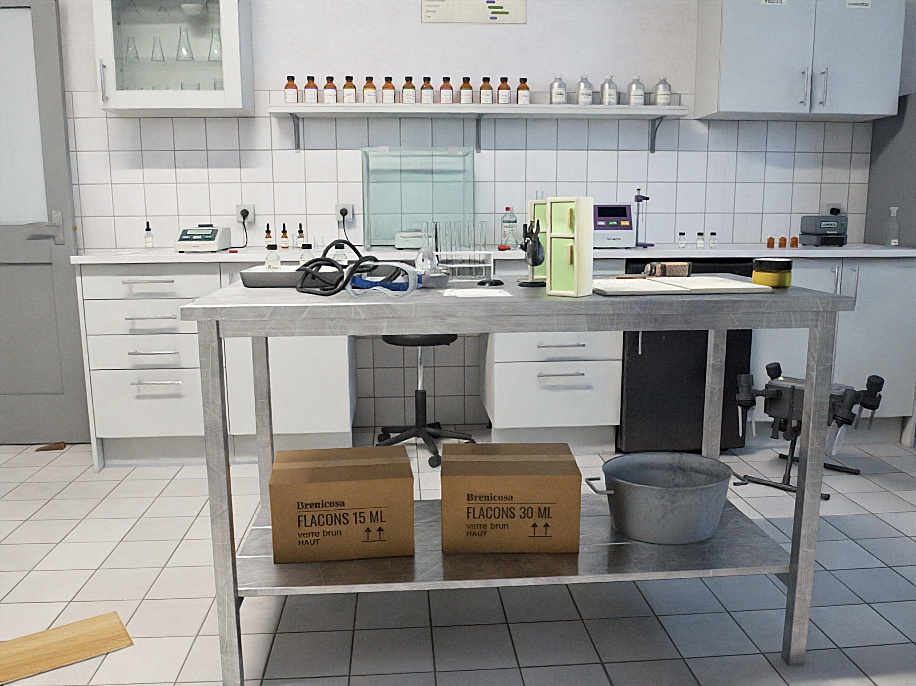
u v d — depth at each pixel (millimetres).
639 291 1645
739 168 3738
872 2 3348
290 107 3334
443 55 3537
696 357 3219
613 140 3667
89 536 2523
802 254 3176
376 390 3793
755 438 3419
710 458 2062
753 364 3287
